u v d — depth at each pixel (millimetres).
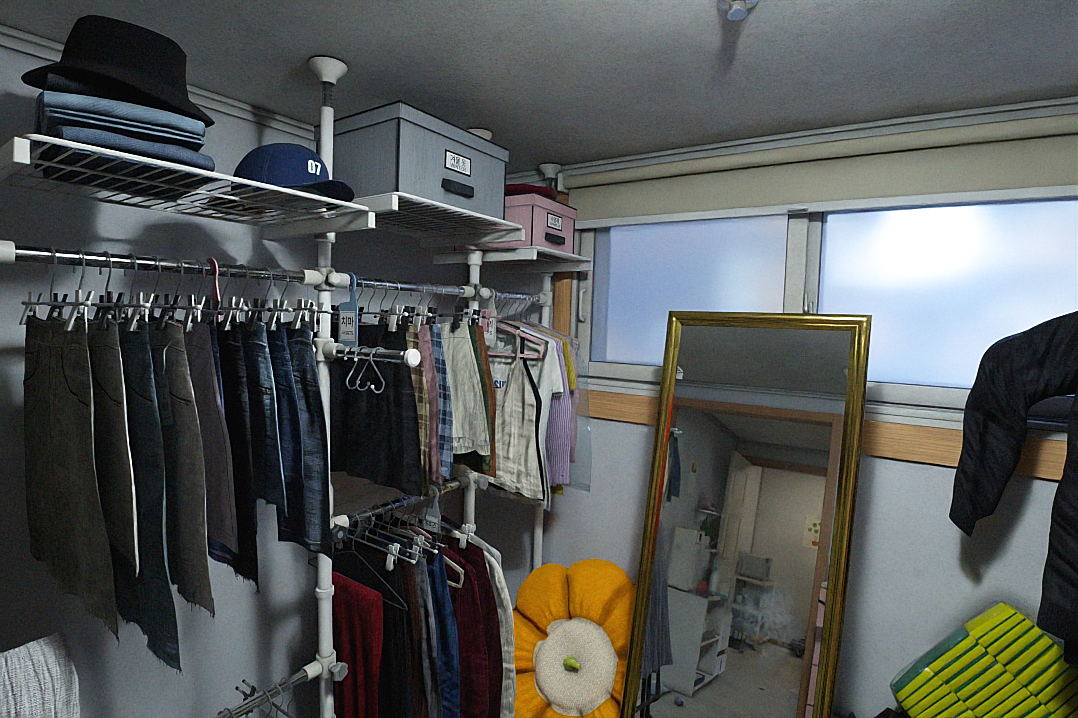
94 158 754
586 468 1968
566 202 1955
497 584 1445
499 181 1460
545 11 961
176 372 804
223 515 825
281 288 1573
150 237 1281
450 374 1394
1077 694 1156
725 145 1617
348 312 1275
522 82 1262
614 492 1908
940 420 1358
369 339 1269
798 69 1138
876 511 1456
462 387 1379
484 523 2253
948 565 1365
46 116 716
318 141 1328
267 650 1600
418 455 1201
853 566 1492
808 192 1492
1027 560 1271
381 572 1331
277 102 1411
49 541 859
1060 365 1090
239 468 930
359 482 1853
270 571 1597
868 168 1406
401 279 1950
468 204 1365
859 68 1116
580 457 1981
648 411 1809
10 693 706
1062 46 966
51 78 726
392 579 1309
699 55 1100
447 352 1395
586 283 1951
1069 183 1177
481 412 1350
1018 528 1280
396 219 1452
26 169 1076
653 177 1722
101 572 731
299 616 1686
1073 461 1012
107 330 762
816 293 1566
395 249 1918
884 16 920
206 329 826
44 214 1108
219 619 1475
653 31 1015
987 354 1173
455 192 1323
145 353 783
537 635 1743
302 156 986
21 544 1107
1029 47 981
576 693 1556
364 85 1298
